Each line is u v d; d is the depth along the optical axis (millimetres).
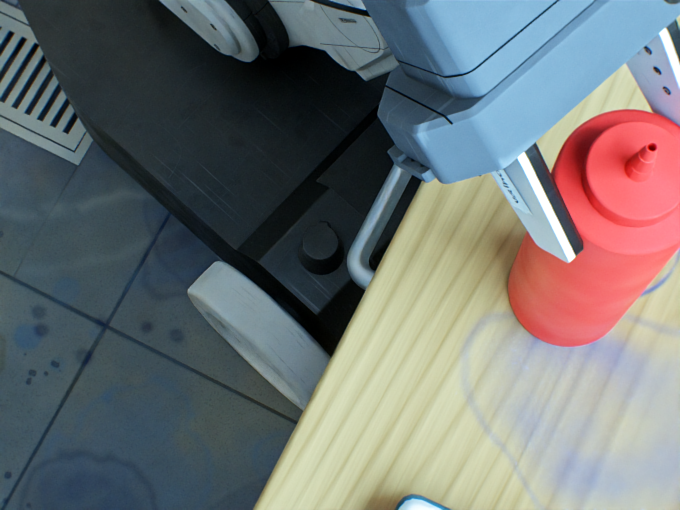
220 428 1463
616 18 409
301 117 1383
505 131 404
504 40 396
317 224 1266
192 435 1462
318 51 1403
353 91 1389
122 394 1477
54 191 1546
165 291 1509
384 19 410
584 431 595
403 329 610
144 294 1509
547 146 634
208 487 1445
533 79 402
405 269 618
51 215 1538
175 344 1491
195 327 1496
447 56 393
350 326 612
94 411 1472
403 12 390
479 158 408
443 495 589
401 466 593
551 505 586
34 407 1475
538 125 409
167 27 1416
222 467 1451
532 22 398
